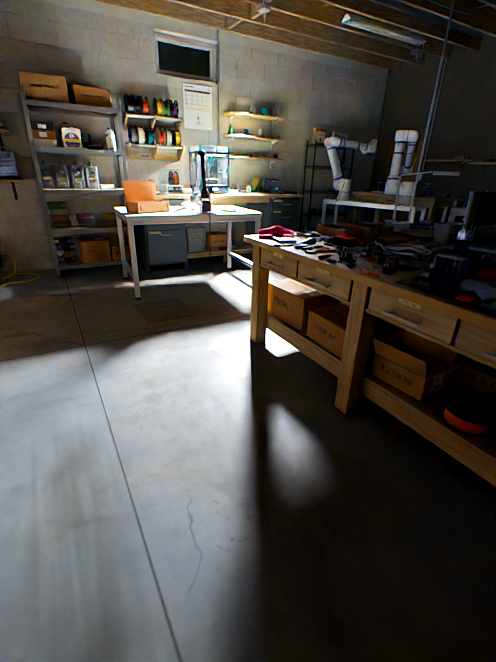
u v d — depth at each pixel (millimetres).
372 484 1435
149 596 1036
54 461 1497
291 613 1007
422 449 1628
